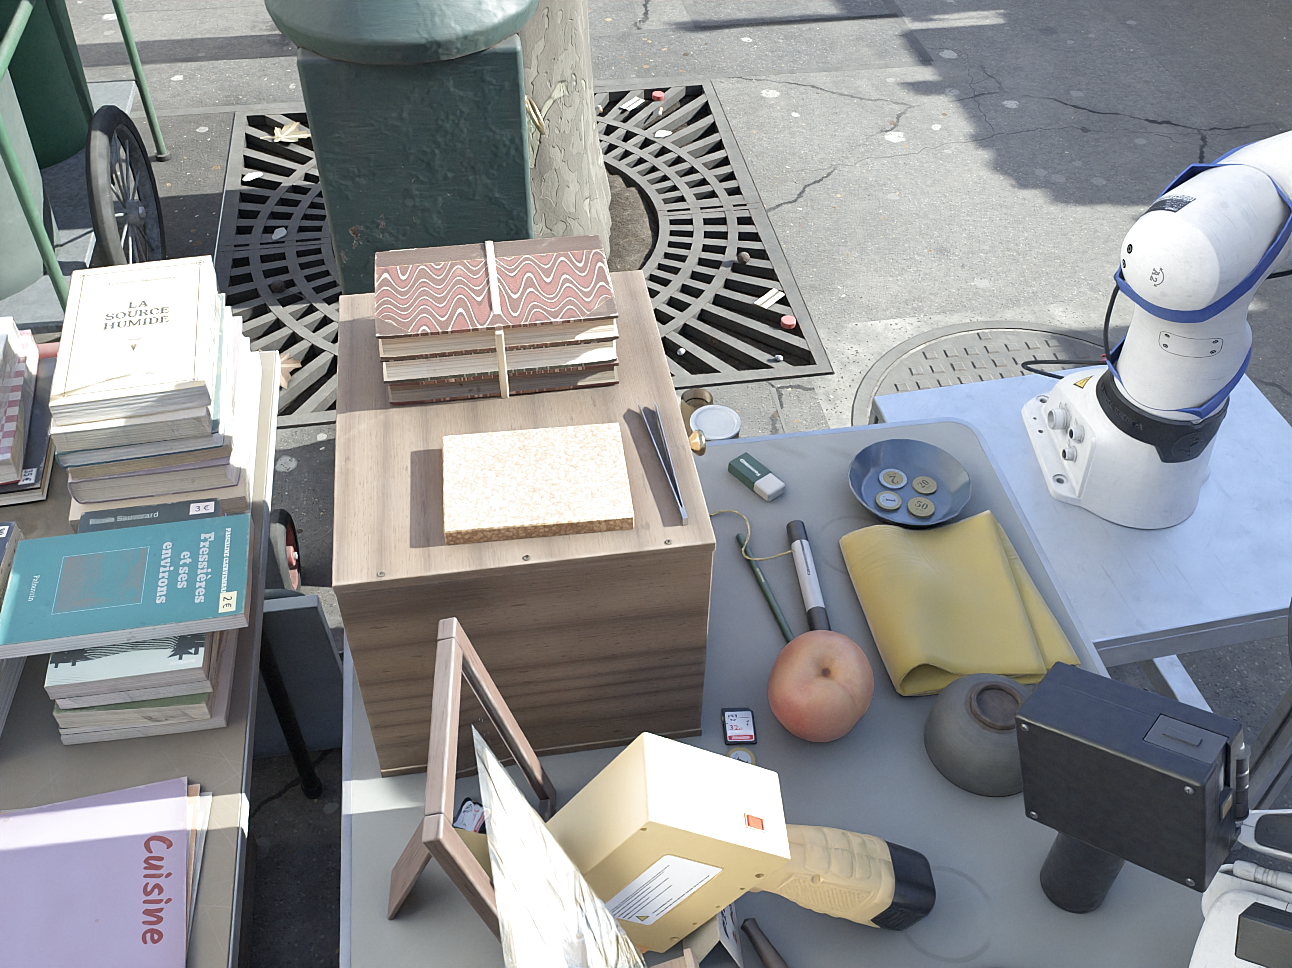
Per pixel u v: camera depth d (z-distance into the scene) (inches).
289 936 61.55
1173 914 33.05
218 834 34.40
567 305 33.57
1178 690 66.14
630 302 37.88
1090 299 100.16
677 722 36.26
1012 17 137.40
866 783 35.80
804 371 93.02
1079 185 112.52
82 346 40.64
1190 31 135.40
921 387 91.90
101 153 86.24
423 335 32.74
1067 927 32.77
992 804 35.35
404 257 35.14
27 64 92.38
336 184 60.16
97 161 85.83
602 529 31.01
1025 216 108.76
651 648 33.56
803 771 36.06
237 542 37.59
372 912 32.86
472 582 30.51
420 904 33.03
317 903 62.80
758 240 106.49
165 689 35.52
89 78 124.89
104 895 32.90
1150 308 43.30
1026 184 112.54
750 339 97.66
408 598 30.55
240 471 42.35
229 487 41.83
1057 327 97.34
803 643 35.68
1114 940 32.52
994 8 139.01
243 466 42.55
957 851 34.30
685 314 97.87
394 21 54.15
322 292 99.46
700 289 100.46
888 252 104.58
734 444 45.96
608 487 31.51
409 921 32.69
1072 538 51.02
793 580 41.26
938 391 57.56
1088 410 51.54
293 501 82.96
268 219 107.30
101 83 107.80
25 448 44.11
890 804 35.32
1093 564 50.02
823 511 43.55
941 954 32.21
